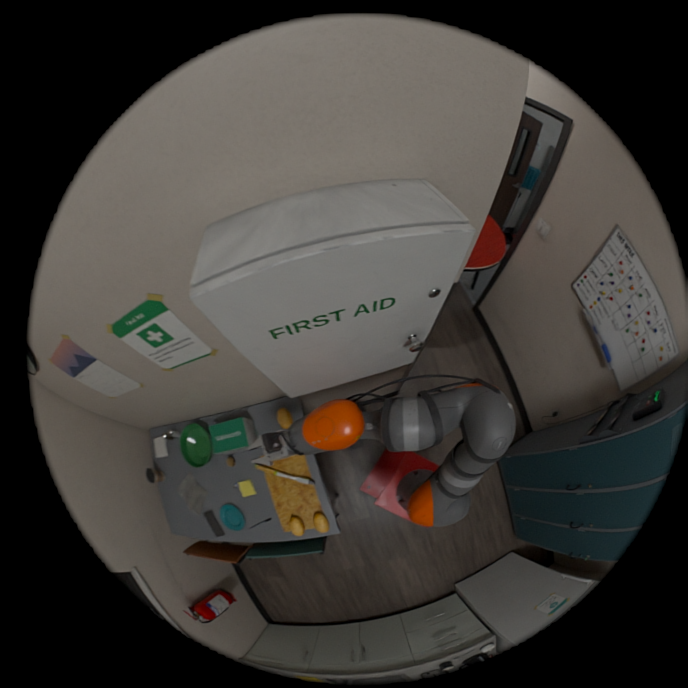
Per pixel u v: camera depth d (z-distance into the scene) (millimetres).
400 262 272
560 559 772
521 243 1235
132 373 465
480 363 1916
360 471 1570
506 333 1733
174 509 746
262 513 817
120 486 518
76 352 246
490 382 1841
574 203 645
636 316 462
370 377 1199
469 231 246
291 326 324
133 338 362
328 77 118
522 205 2302
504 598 554
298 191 276
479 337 2024
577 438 753
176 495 789
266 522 798
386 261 264
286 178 249
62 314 145
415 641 465
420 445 492
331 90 139
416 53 81
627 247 401
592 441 586
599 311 740
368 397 1620
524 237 1182
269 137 181
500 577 829
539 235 1040
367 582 1132
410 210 254
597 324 775
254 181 234
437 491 582
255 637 446
